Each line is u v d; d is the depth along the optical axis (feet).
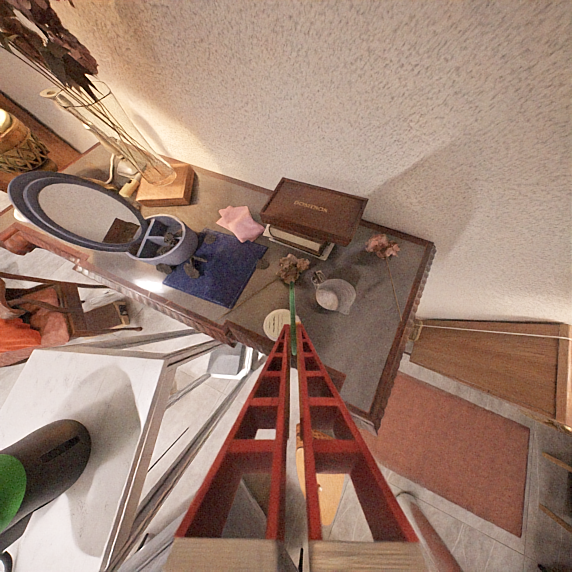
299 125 1.022
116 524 0.835
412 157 0.941
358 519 3.022
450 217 1.188
